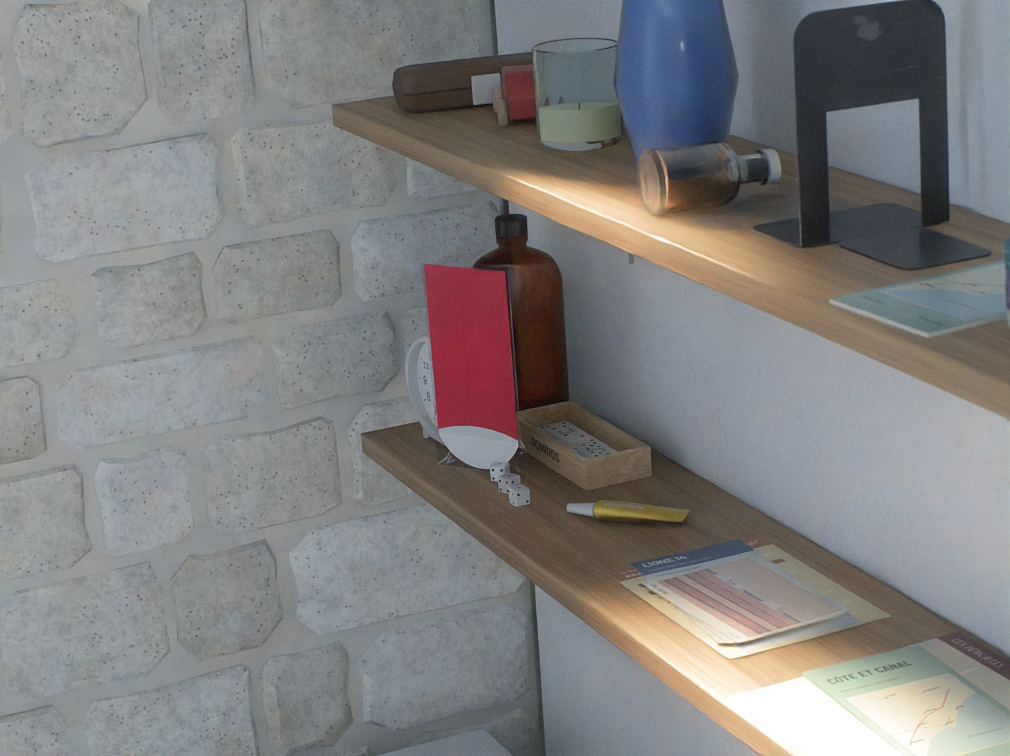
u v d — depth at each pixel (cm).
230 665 247.4
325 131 235.4
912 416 179.2
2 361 227.7
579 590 190.7
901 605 182.8
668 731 232.7
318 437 244.1
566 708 256.9
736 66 180.9
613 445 221.3
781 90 188.4
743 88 194.1
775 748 161.8
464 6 238.6
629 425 227.9
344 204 238.6
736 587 187.3
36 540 233.7
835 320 143.4
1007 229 159.9
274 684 248.7
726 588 187.3
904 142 172.9
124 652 241.1
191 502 240.7
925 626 178.5
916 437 179.2
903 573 184.8
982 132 163.2
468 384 217.5
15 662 236.6
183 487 239.3
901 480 182.5
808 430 195.0
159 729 245.0
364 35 234.2
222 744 248.2
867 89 157.0
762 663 174.3
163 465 237.3
